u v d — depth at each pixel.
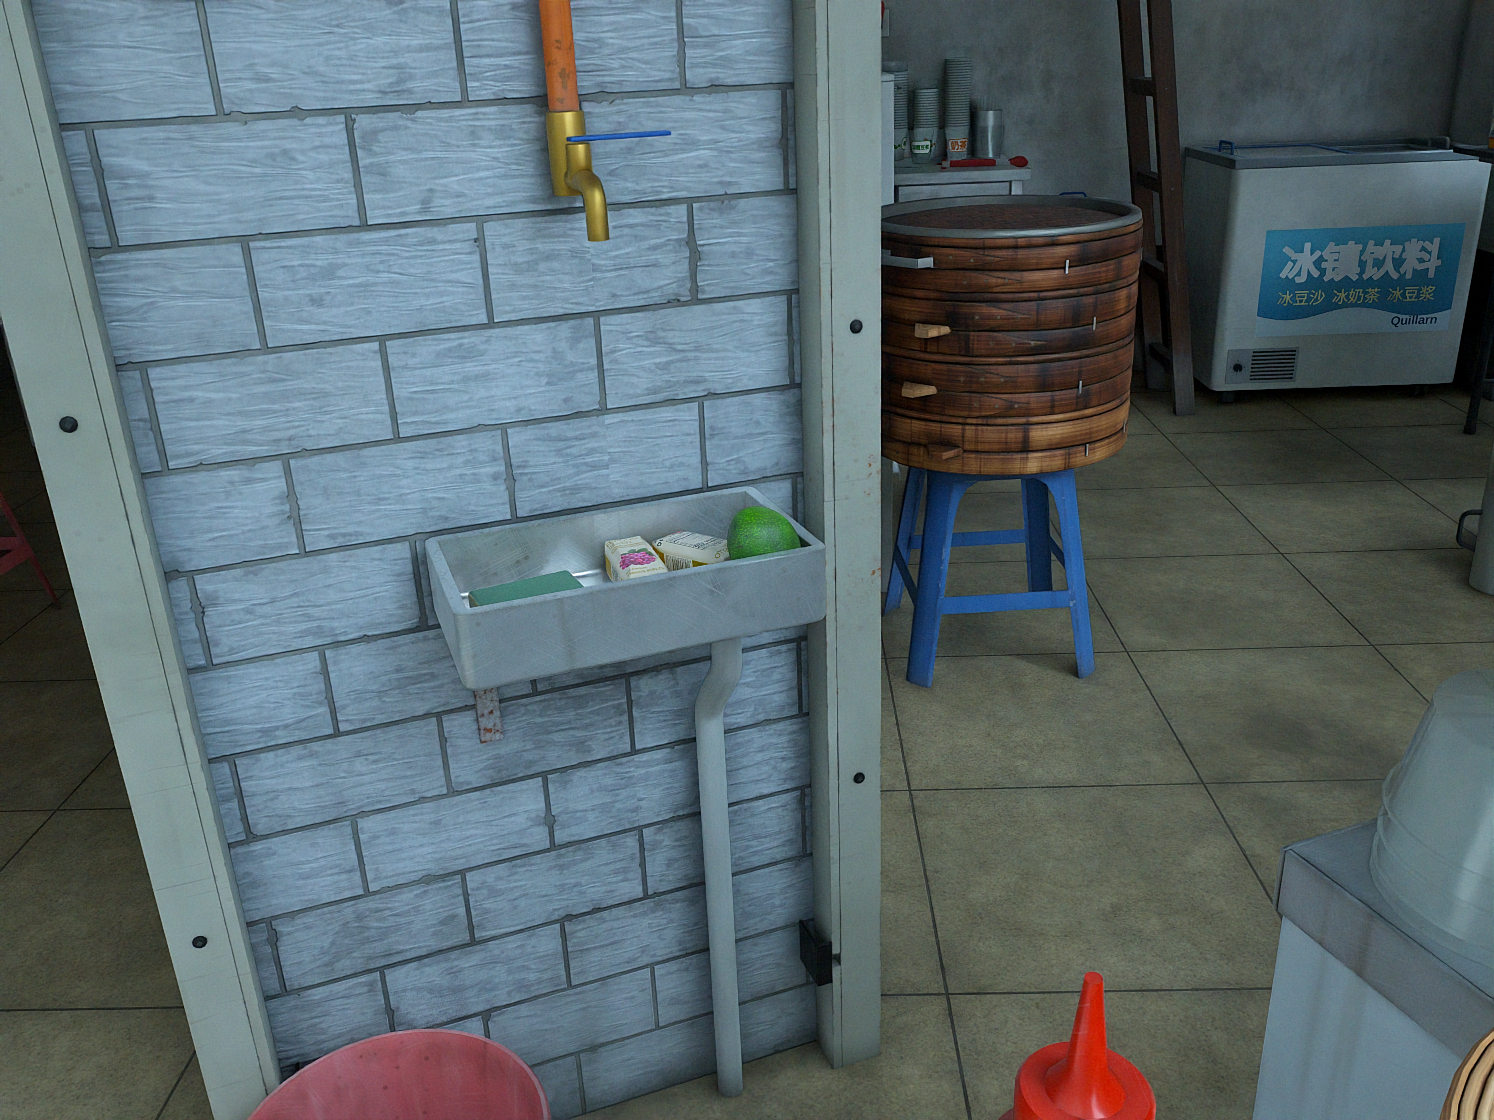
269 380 1.117
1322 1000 0.710
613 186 1.166
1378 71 4.302
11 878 2.039
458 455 1.201
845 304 1.231
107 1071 1.638
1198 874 1.922
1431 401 4.189
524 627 1.068
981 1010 1.674
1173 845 1.992
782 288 1.260
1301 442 3.844
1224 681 2.478
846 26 1.137
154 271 1.055
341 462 1.164
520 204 1.142
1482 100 4.155
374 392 1.153
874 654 1.389
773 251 1.243
